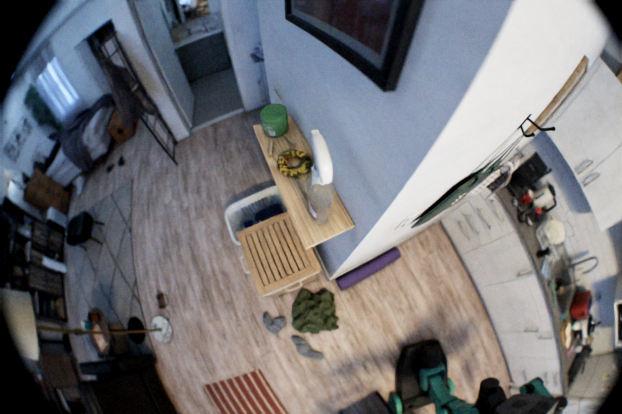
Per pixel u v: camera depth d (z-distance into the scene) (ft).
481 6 0.242
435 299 5.416
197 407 3.455
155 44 4.025
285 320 5.043
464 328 4.975
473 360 4.452
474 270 5.238
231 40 5.111
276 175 2.050
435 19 0.390
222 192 6.555
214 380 4.016
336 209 1.927
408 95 0.686
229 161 7.109
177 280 5.185
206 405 3.559
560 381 1.556
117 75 2.812
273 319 5.029
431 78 0.547
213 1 6.630
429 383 3.425
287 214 4.177
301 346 4.651
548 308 2.629
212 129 7.820
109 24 3.876
